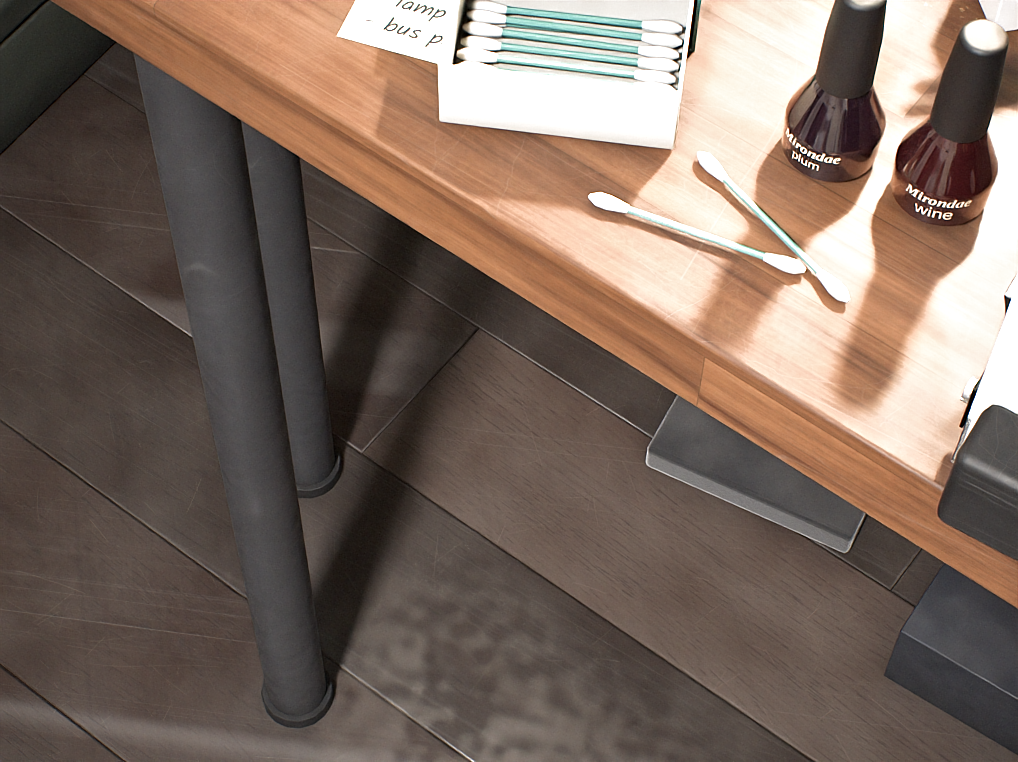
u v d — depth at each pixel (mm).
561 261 682
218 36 730
